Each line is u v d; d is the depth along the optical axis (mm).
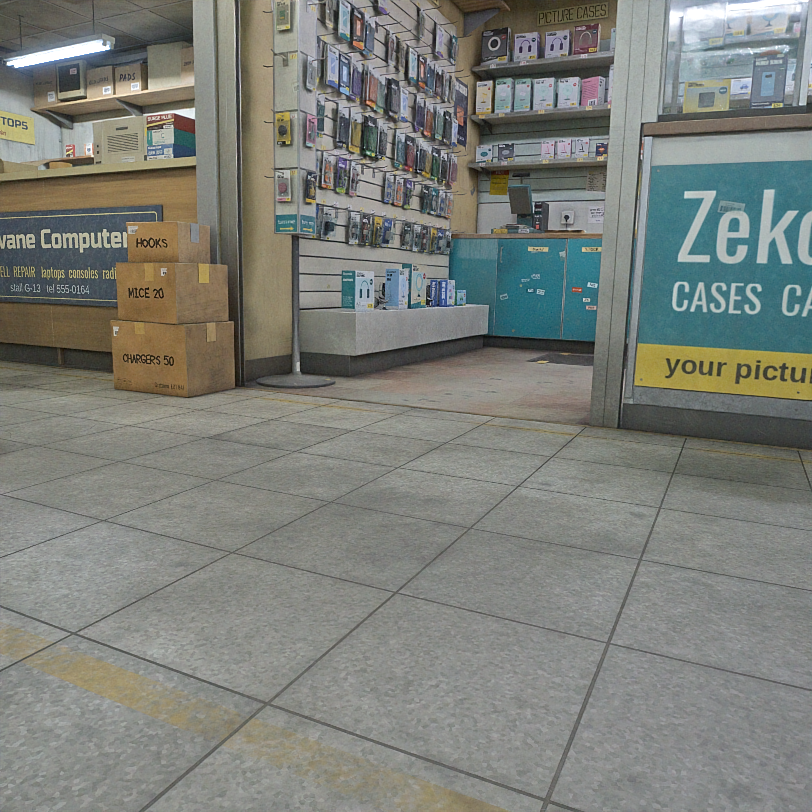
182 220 2832
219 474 1544
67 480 1468
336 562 1079
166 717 685
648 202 2029
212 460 1661
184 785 592
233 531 1199
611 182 2045
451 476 1575
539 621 904
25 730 656
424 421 2189
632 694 744
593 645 846
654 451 1862
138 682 743
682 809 577
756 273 1927
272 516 1280
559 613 928
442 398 2632
